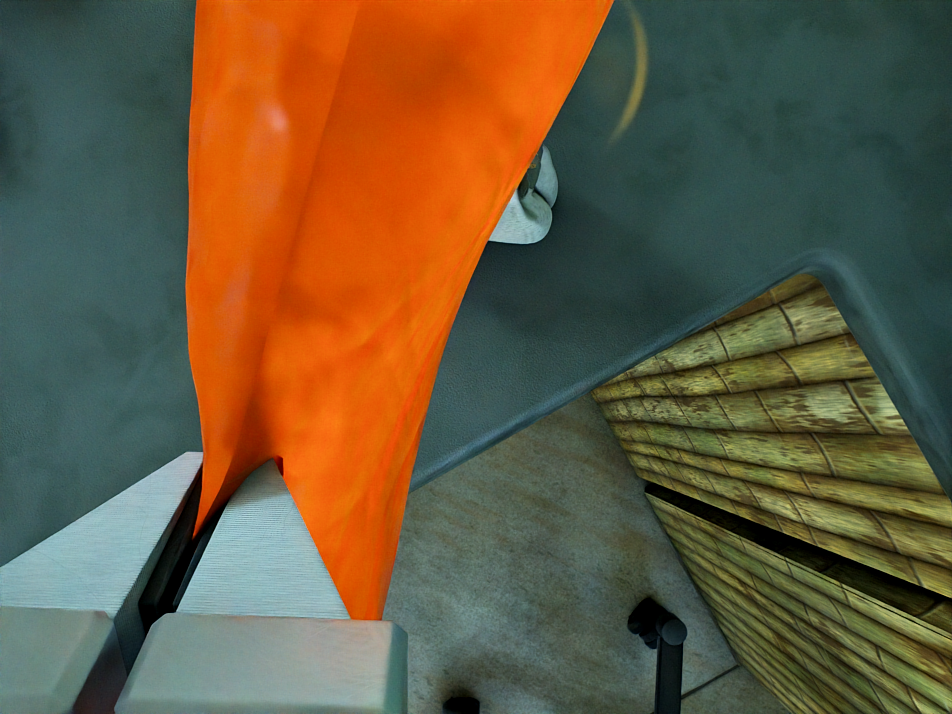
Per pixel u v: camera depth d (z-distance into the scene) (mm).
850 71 306
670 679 1004
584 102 307
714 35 308
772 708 1114
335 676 68
